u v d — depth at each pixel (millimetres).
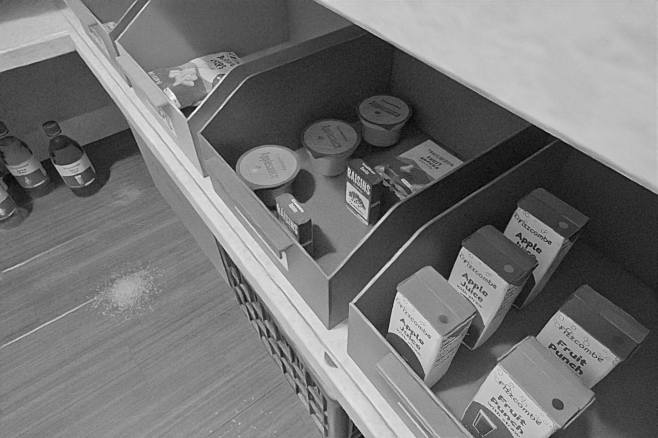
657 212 407
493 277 322
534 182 433
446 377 385
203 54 717
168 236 1014
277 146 529
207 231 817
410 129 625
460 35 107
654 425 358
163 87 636
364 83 596
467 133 555
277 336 662
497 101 108
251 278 475
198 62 677
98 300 900
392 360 305
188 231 1024
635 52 78
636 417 362
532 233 363
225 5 690
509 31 96
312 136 541
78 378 792
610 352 278
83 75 1139
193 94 635
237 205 415
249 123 515
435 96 571
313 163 549
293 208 430
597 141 91
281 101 524
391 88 635
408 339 328
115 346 833
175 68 670
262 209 402
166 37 664
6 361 814
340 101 589
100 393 774
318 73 534
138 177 1149
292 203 435
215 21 696
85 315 877
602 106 87
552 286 448
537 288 402
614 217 445
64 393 774
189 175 568
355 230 499
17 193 1110
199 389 778
